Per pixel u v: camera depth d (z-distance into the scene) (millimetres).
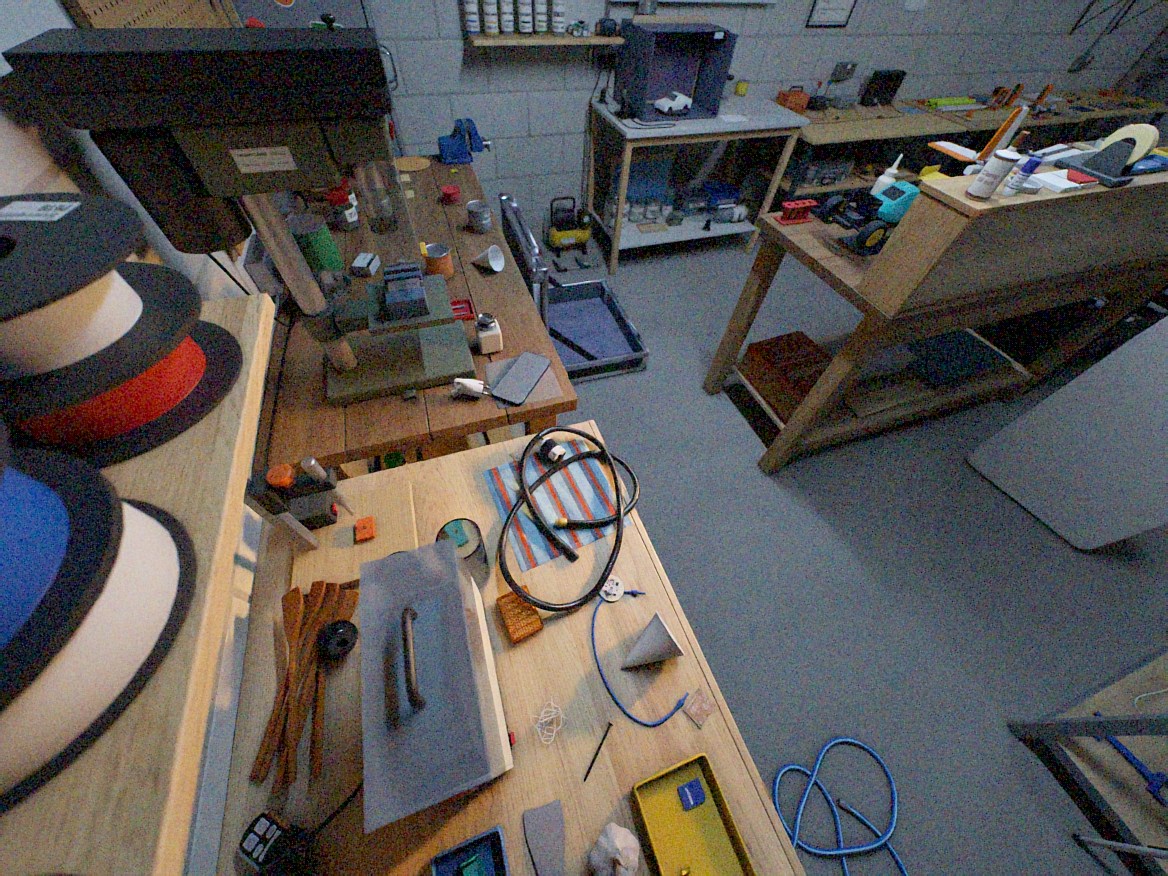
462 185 1560
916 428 2099
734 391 2204
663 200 3007
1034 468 1744
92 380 299
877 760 1253
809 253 1358
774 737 1281
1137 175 1093
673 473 1865
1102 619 1549
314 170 588
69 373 302
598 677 628
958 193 964
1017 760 1272
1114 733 1078
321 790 536
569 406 926
